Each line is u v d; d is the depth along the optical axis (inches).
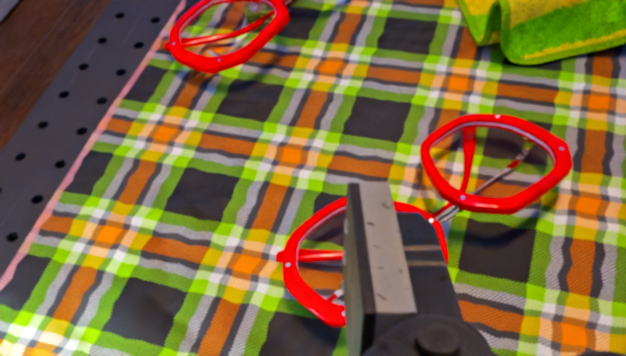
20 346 10.62
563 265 10.54
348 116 12.80
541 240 10.84
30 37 72.95
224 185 12.11
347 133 12.56
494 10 12.55
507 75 13.03
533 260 10.64
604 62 12.99
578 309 10.09
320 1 14.88
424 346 2.63
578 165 11.63
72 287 11.16
